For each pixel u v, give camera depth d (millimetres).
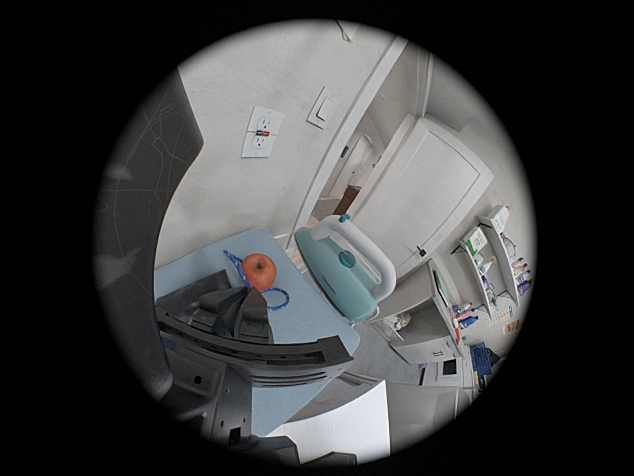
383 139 1915
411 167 598
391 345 883
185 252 175
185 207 124
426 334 547
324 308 208
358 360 711
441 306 387
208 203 171
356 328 996
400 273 1000
